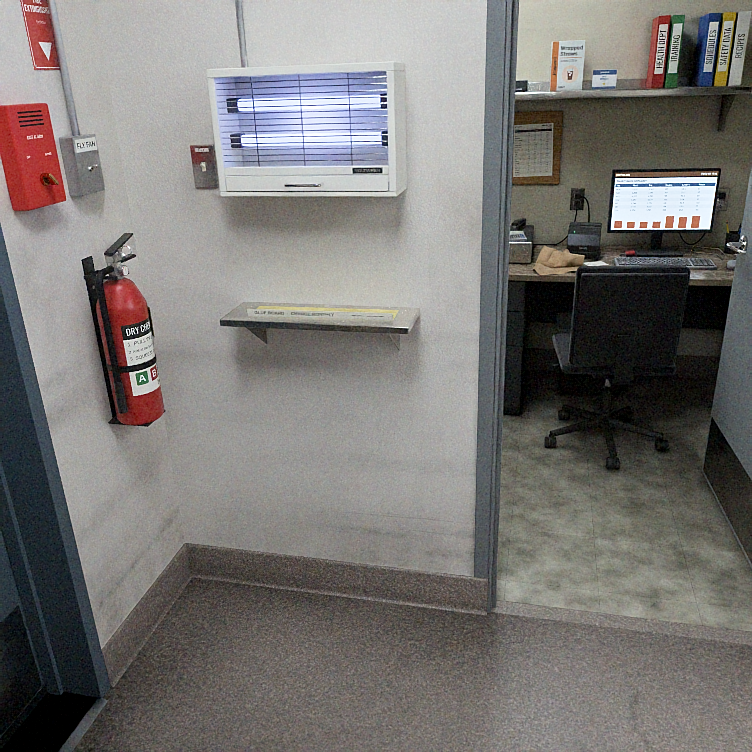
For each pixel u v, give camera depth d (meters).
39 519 1.810
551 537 2.659
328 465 2.228
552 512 2.810
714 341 3.872
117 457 2.053
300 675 2.086
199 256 2.051
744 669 2.049
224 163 1.795
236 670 2.112
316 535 2.344
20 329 1.629
